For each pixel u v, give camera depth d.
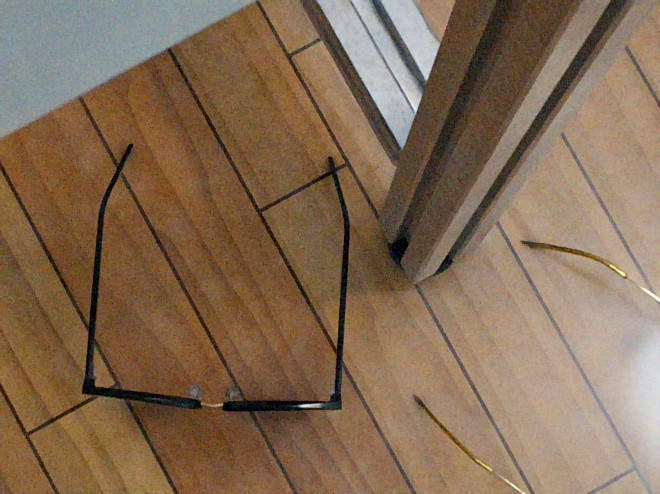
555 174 1.114
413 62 0.896
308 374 1.095
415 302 1.102
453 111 0.746
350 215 1.108
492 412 1.094
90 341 1.054
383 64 0.894
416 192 0.923
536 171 1.114
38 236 1.102
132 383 1.092
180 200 1.106
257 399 1.092
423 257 0.988
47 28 0.219
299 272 1.102
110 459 1.086
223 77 1.117
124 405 1.090
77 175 1.107
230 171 1.109
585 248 1.108
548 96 0.640
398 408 1.093
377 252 1.105
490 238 1.108
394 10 0.898
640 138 1.118
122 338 1.095
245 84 1.116
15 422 1.087
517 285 1.104
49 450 1.085
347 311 1.100
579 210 1.111
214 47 1.119
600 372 1.099
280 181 1.109
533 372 1.098
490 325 1.101
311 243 1.105
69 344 1.094
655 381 1.099
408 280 1.103
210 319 1.098
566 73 0.651
